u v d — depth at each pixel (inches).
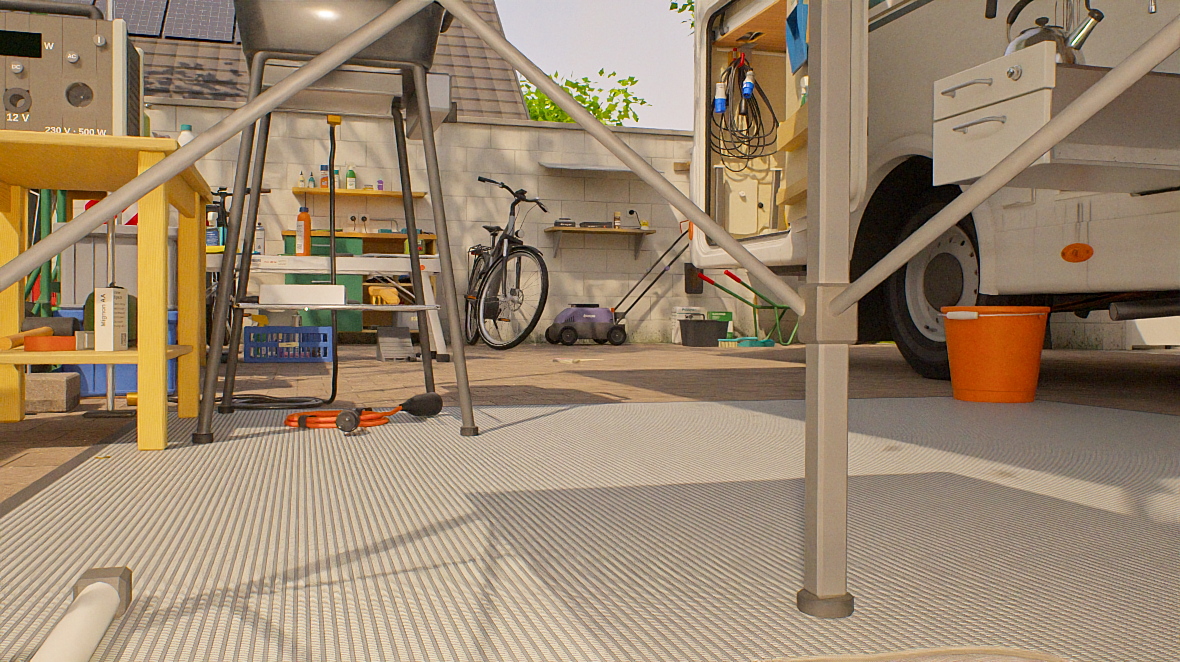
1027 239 116.12
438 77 74.79
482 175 318.71
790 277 316.20
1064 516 43.49
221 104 295.17
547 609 29.14
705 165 211.15
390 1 70.69
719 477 53.53
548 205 324.93
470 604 29.62
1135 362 206.65
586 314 309.03
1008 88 85.12
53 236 23.06
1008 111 85.11
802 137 149.90
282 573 33.05
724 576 32.99
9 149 62.25
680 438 70.67
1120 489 50.32
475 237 318.31
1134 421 84.45
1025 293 117.69
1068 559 35.55
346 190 300.09
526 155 322.67
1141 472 56.13
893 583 32.30
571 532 39.60
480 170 318.51
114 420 81.85
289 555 35.54
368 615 28.47
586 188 328.48
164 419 62.88
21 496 46.70
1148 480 53.25
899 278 150.95
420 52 72.10
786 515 43.22
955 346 105.14
